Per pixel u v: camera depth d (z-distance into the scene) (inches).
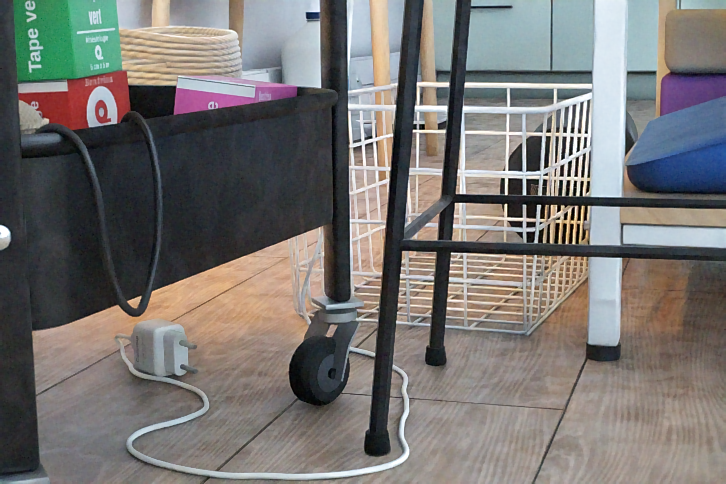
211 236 27.91
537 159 57.62
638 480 29.71
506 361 40.05
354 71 138.39
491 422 34.09
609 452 31.63
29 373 22.14
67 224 22.90
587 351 40.33
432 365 39.68
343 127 34.67
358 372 39.01
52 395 36.92
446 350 41.45
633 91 159.72
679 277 52.40
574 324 44.71
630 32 156.31
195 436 33.20
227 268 55.32
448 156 38.22
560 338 42.80
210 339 43.19
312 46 112.13
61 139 22.37
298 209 32.04
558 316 45.91
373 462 31.14
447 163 38.28
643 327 44.16
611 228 39.18
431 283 50.69
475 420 34.27
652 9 155.09
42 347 42.34
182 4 99.37
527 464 30.87
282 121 30.90
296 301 48.80
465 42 37.43
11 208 21.55
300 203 32.13
